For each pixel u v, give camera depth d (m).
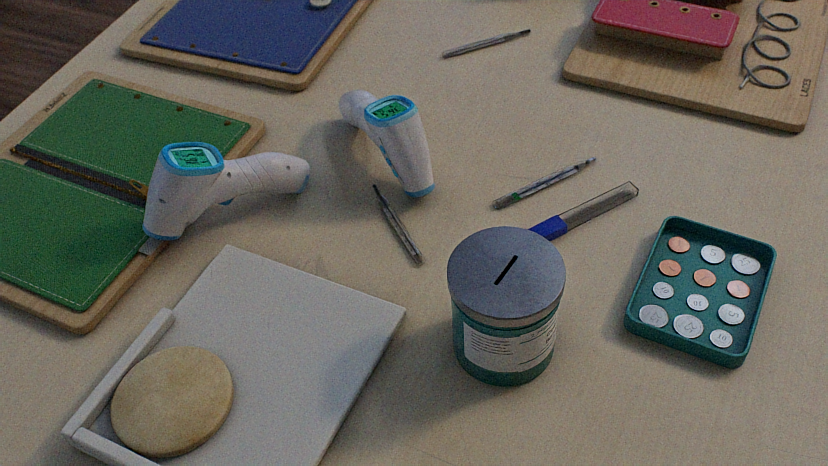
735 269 0.686
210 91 0.911
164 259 0.744
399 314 0.667
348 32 0.971
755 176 0.766
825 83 0.851
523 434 0.602
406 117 0.720
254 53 0.925
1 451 0.621
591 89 0.869
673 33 0.859
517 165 0.797
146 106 0.872
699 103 0.824
